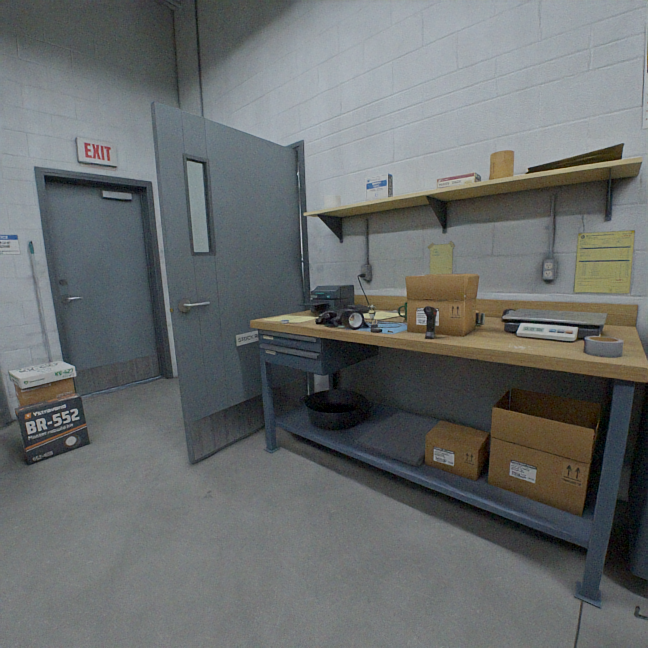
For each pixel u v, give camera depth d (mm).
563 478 1278
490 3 1620
